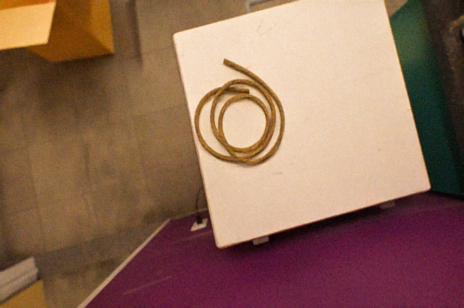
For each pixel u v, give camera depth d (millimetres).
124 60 1373
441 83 525
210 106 495
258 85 486
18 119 1357
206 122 494
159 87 1367
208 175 489
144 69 1371
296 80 498
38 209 1337
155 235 1023
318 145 492
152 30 1381
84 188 1341
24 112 1359
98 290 607
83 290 1318
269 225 485
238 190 488
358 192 488
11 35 862
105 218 1335
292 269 454
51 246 1327
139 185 1343
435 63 529
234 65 487
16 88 1366
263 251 568
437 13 486
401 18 592
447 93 500
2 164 1346
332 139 493
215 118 494
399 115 495
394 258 401
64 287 1318
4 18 893
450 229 442
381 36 502
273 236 645
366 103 496
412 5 554
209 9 1387
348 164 491
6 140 1352
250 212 486
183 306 430
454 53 481
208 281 496
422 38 547
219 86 497
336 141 493
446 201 566
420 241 430
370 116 495
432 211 535
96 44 1242
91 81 1367
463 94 477
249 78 498
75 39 1170
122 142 1353
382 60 500
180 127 1357
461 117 481
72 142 1352
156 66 1372
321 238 552
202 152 491
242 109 495
